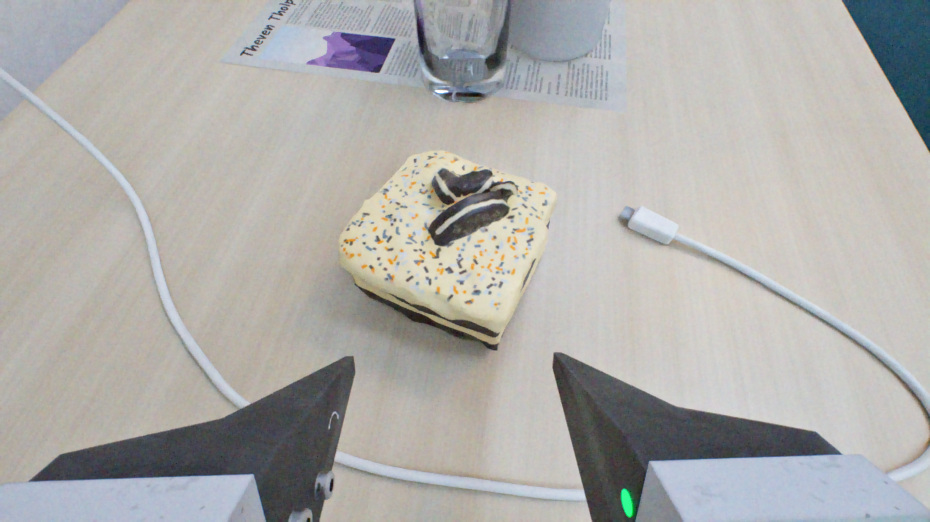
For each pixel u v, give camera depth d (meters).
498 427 0.169
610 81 0.283
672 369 0.182
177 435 0.075
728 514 0.057
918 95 0.463
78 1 0.322
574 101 0.272
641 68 0.291
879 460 0.163
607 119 0.264
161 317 0.193
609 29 0.315
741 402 0.174
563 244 0.215
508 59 0.295
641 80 0.284
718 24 0.320
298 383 0.102
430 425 0.169
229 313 0.194
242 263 0.208
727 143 0.254
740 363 0.183
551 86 0.280
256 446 0.071
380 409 0.172
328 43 0.304
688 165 0.244
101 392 0.175
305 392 0.096
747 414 0.172
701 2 0.337
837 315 0.195
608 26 0.317
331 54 0.297
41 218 0.221
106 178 0.236
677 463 0.065
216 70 0.287
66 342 0.186
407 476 0.156
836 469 0.064
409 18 0.322
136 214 0.223
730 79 0.286
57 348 0.185
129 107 0.267
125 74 0.285
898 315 0.195
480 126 0.260
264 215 0.223
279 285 0.202
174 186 0.233
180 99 0.272
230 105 0.269
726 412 0.172
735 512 0.057
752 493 0.060
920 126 0.455
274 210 0.225
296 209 0.226
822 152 0.250
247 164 0.242
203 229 0.218
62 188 0.232
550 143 0.253
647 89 0.280
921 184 0.237
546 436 0.167
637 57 0.298
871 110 0.270
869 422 0.171
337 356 0.184
